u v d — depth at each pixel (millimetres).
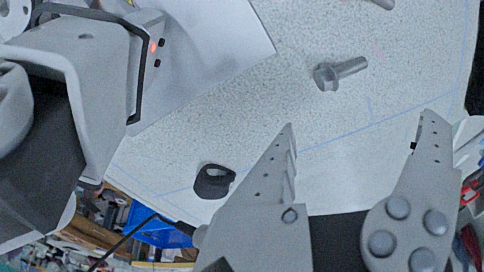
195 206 333
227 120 196
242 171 257
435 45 122
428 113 65
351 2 111
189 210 345
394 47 133
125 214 2316
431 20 106
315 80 154
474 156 277
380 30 124
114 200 1582
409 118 194
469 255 1124
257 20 118
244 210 54
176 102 166
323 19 124
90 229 1041
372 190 323
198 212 351
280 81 165
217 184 223
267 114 191
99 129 51
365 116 193
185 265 1174
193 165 247
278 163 77
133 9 98
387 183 309
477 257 977
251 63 142
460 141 231
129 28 55
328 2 114
